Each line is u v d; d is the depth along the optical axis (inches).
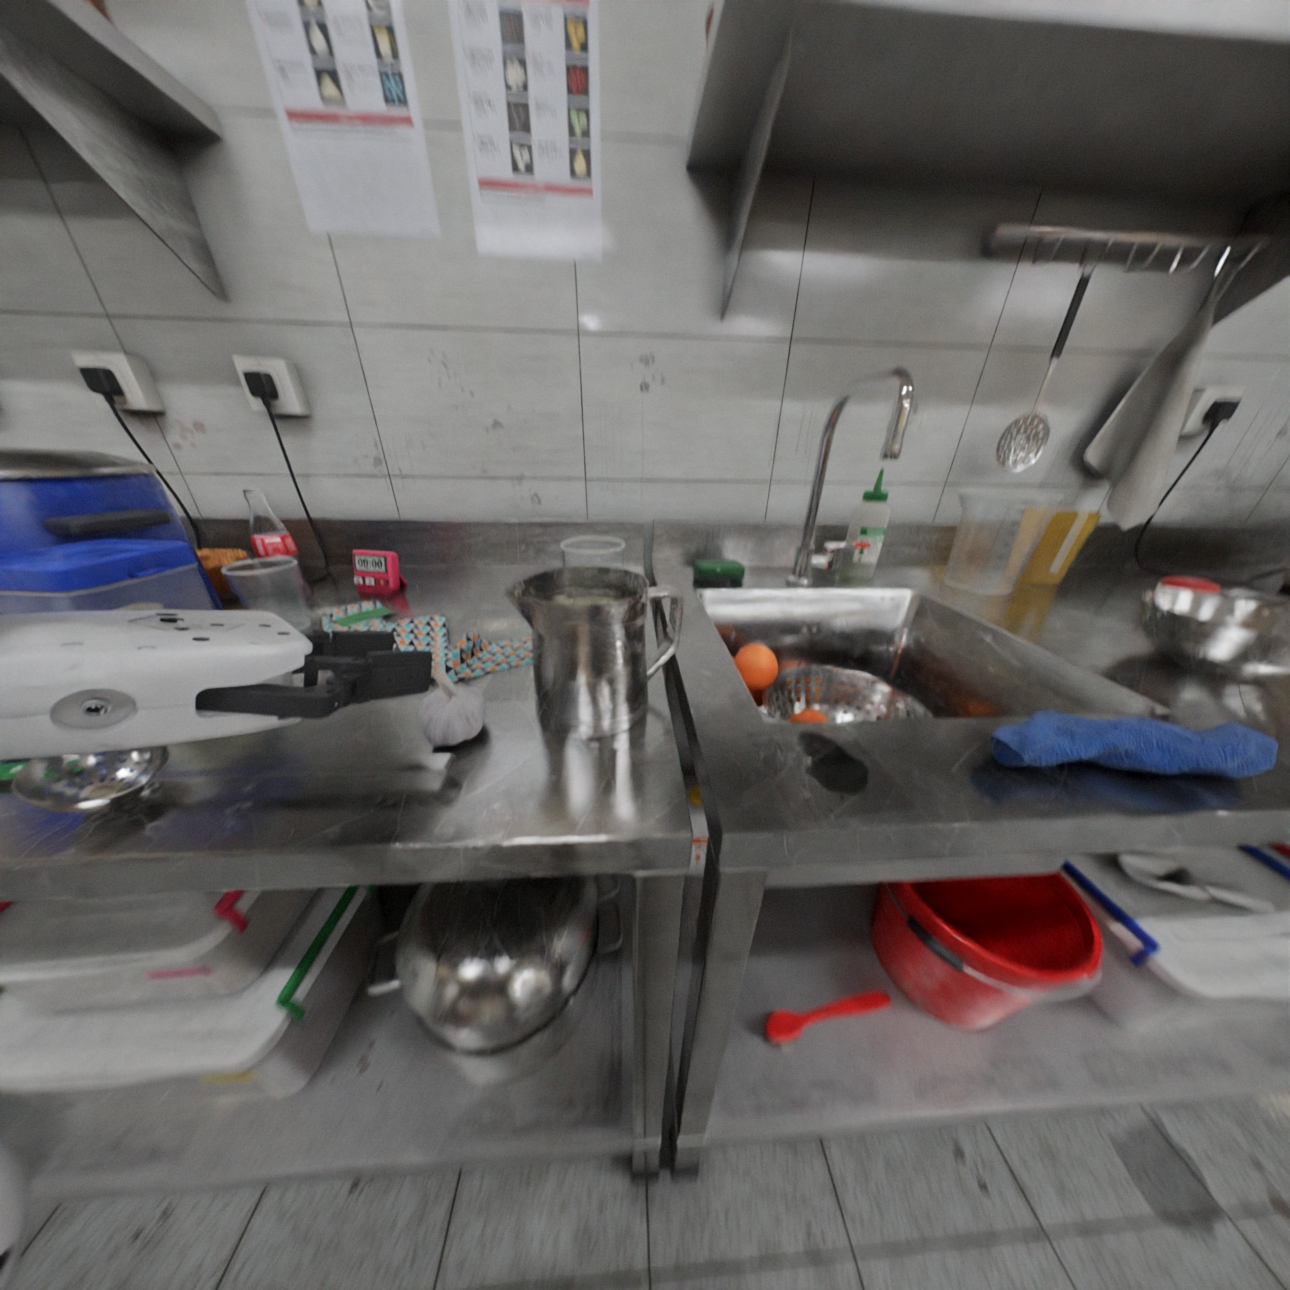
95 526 15.24
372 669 9.77
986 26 16.30
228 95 22.45
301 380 28.43
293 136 23.25
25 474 14.36
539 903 23.61
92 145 19.60
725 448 32.08
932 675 28.68
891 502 34.79
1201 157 23.15
